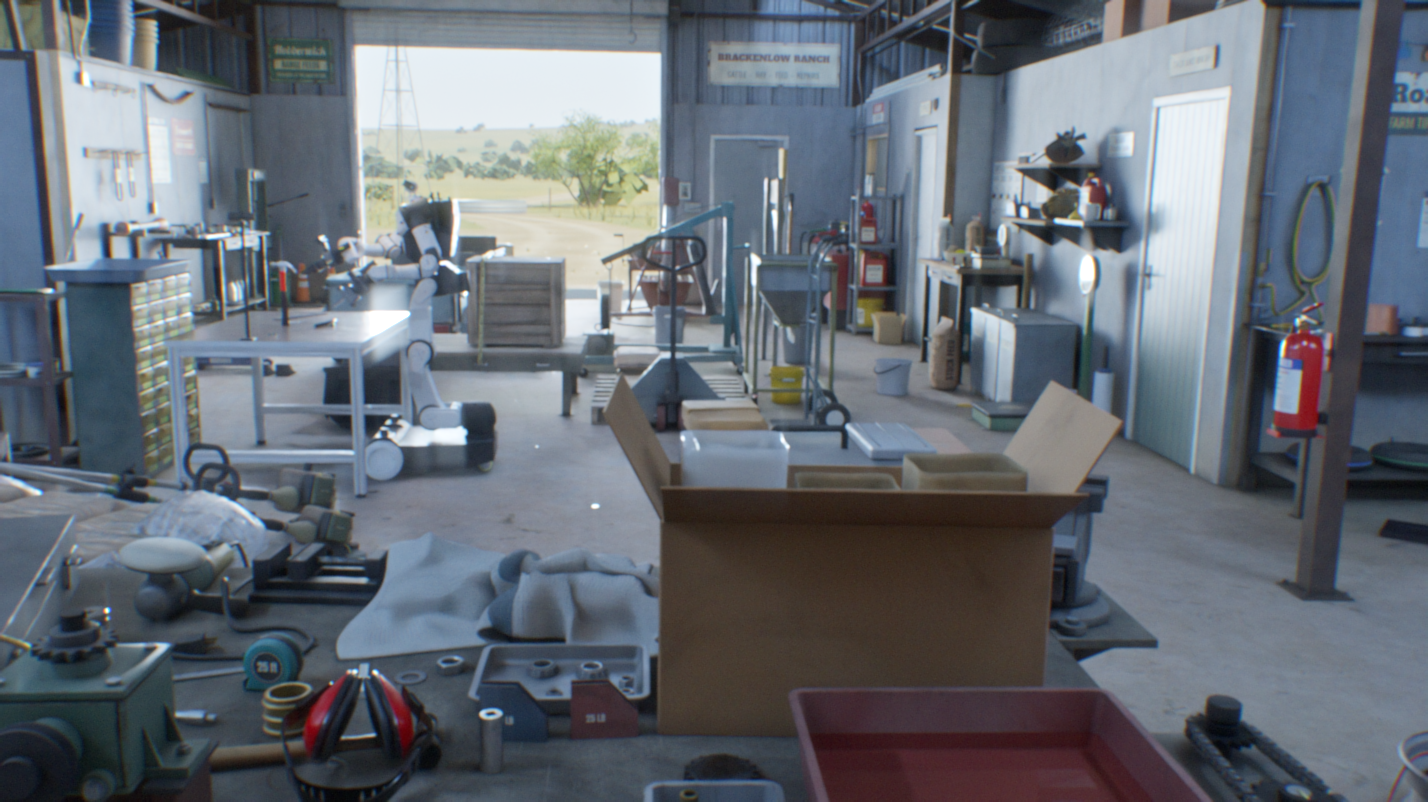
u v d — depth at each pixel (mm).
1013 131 9863
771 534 1592
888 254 12829
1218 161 6398
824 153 14873
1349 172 4430
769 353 10980
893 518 1554
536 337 8033
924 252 11467
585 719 1624
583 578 2020
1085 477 1584
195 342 5665
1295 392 4516
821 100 14855
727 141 14792
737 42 14658
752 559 1598
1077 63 8435
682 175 14830
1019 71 9723
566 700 1685
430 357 6329
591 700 1620
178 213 12195
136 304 5995
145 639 1957
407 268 5990
